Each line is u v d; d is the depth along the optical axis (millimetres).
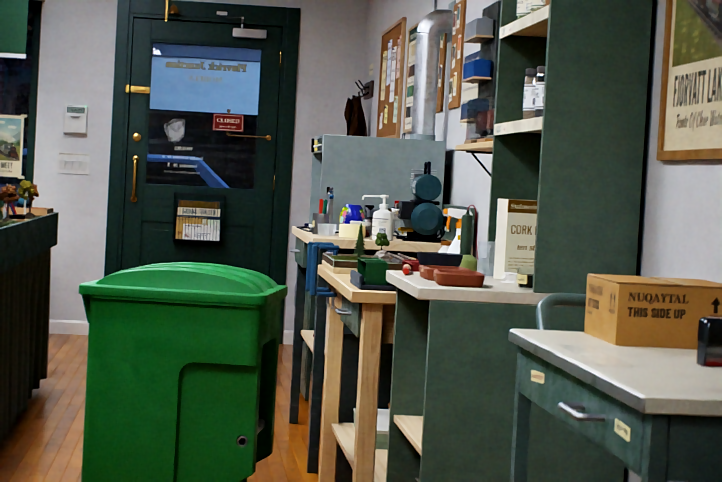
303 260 7060
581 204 3991
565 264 3994
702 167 3577
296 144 11222
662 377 2261
